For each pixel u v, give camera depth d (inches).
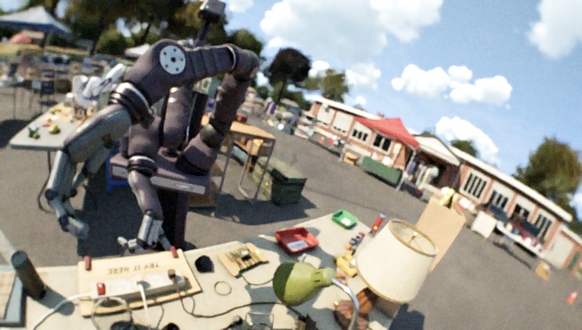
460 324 53.85
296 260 34.71
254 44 1255.68
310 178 189.37
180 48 9.58
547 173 462.73
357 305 12.78
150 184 12.78
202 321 17.20
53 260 23.84
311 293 15.59
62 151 4.89
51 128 29.28
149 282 16.81
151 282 16.95
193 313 17.64
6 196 20.25
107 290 12.61
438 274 93.04
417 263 17.21
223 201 96.05
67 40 835.03
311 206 130.39
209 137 29.40
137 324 12.65
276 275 17.54
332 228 51.48
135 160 12.08
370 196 206.65
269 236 38.87
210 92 212.39
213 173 80.02
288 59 1454.27
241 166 151.84
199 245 62.24
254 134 85.37
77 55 533.42
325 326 22.29
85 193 51.37
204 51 14.37
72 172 6.01
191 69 13.55
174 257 23.27
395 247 18.79
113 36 1209.61
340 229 52.43
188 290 19.83
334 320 23.69
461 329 50.82
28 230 22.32
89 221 43.12
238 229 80.33
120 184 62.79
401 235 24.93
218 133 29.79
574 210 955.39
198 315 17.38
